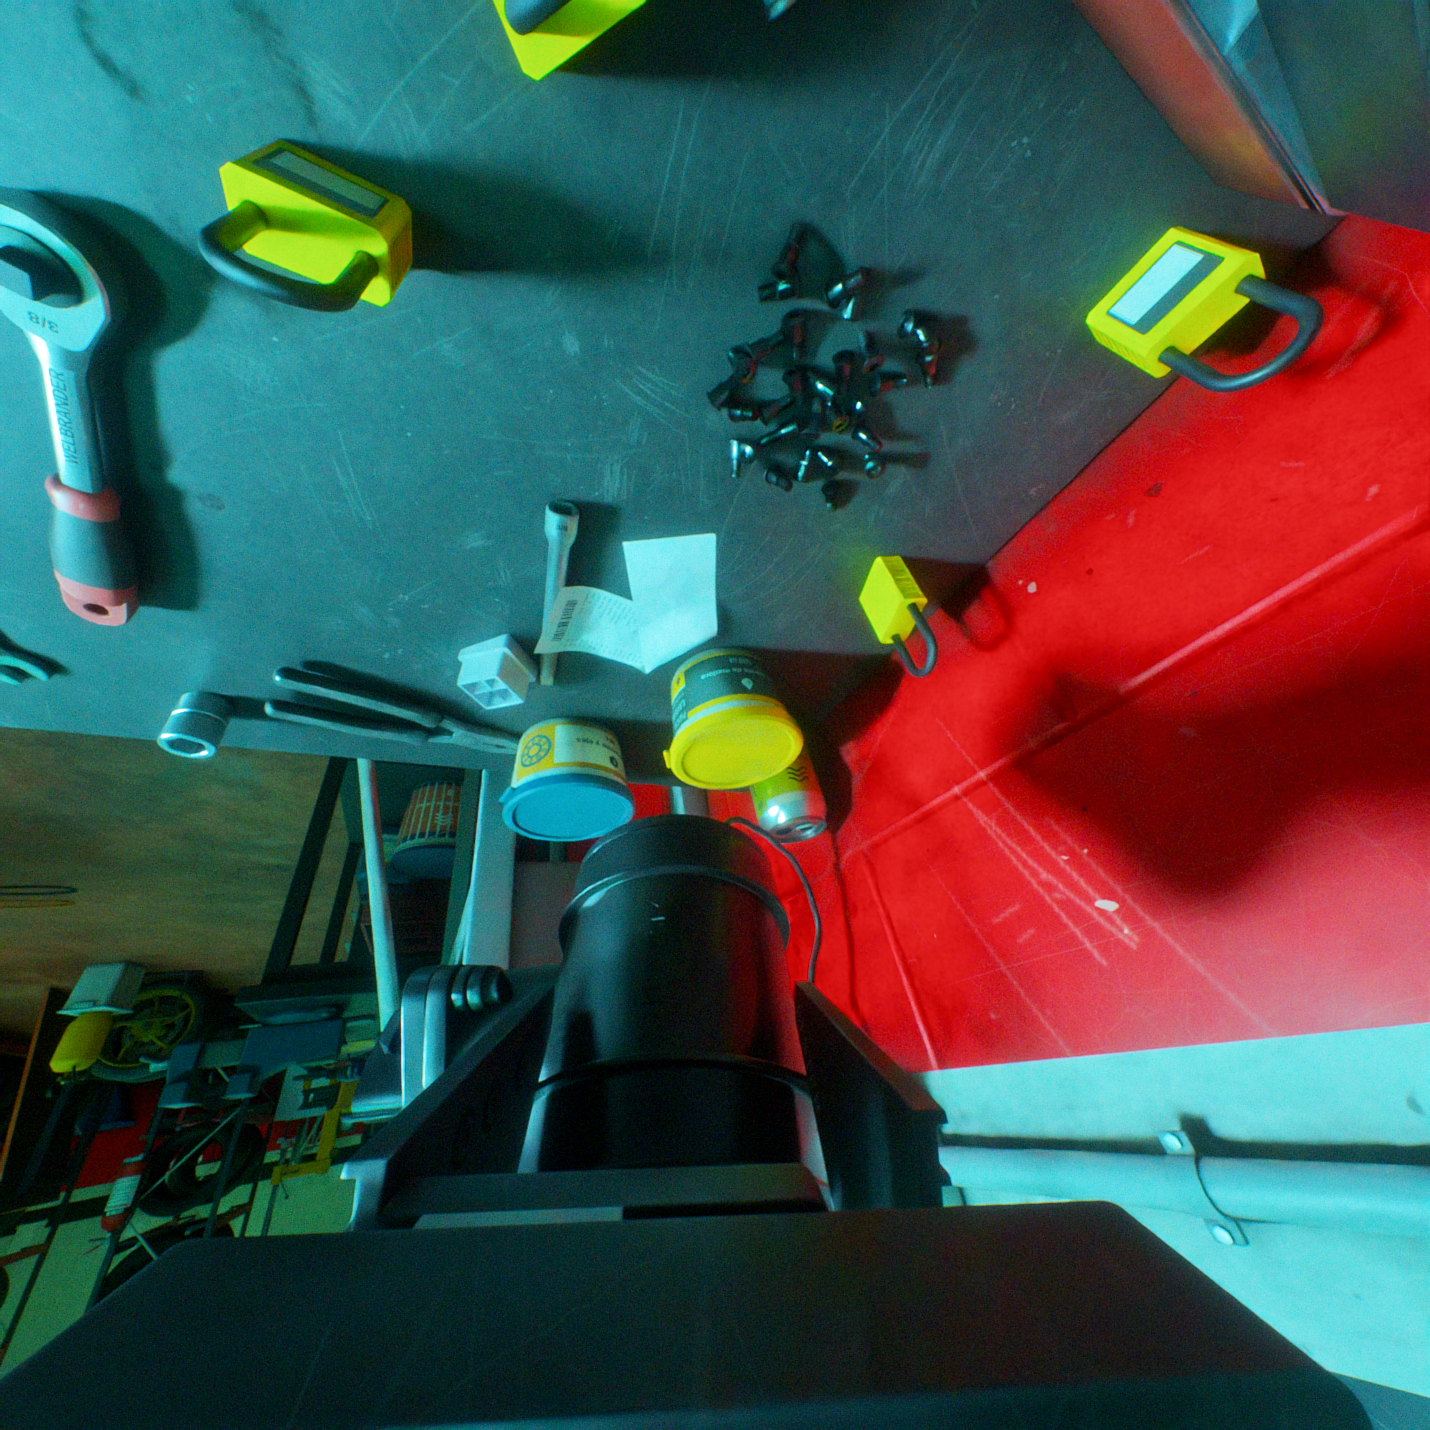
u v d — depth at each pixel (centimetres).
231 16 14.4
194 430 22.4
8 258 15.8
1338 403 22.5
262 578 28.7
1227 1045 23.0
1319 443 22.8
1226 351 26.2
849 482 29.7
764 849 58.0
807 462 27.6
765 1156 10.3
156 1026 328.7
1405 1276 18.3
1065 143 19.3
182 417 22.0
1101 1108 26.9
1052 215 21.0
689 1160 9.8
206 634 31.2
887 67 17.1
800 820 42.9
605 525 29.4
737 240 20.1
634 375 23.4
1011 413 27.8
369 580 29.9
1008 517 33.7
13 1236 540.1
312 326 20.2
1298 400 23.6
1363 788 20.5
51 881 216.6
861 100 17.6
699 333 22.5
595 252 19.7
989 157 19.3
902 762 41.8
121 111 15.4
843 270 21.4
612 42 15.8
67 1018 342.7
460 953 65.8
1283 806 22.4
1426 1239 18.0
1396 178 14.8
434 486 26.1
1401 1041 19.0
